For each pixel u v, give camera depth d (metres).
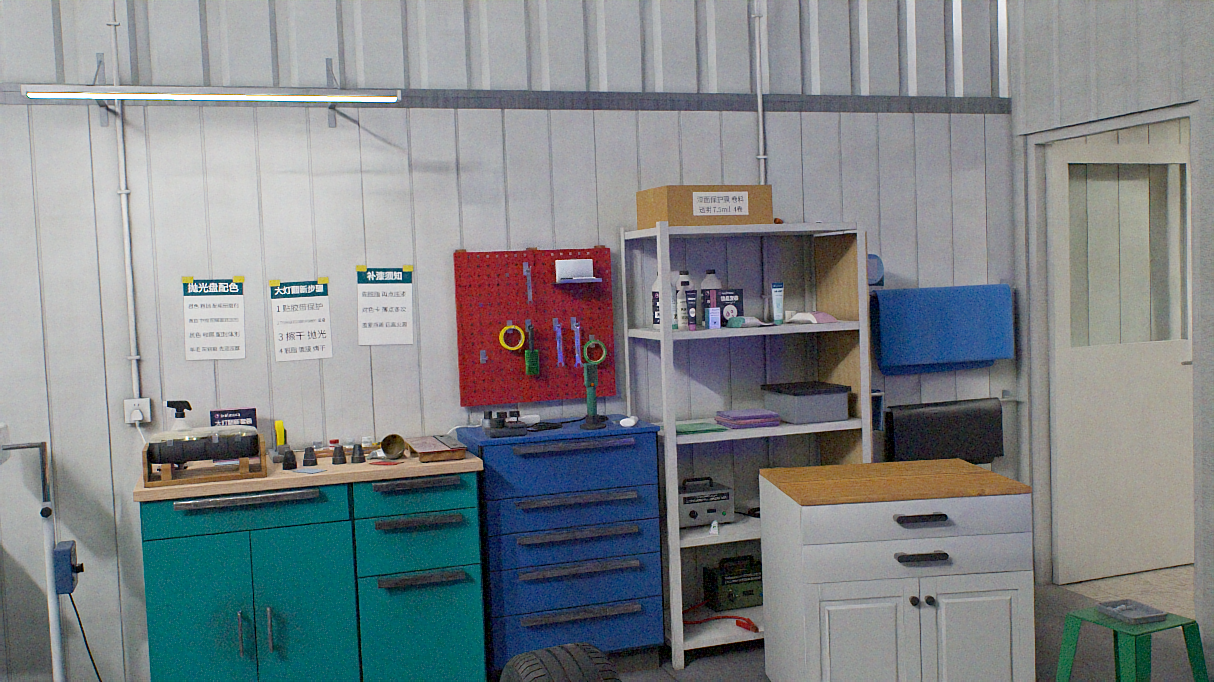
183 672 3.696
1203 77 4.278
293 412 4.351
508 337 4.556
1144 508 5.473
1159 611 3.357
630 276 4.759
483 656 4.011
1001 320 5.197
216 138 4.222
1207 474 4.362
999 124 5.303
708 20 4.930
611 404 4.757
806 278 4.993
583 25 4.734
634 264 4.763
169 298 4.194
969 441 5.186
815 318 4.564
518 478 4.147
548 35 4.686
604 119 4.694
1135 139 5.554
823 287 4.913
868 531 3.664
